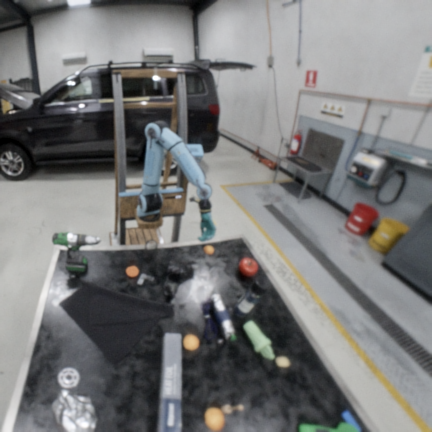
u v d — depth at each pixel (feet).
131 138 10.229
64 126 10.345
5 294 5.022
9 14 18.944
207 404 0.963
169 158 4.723
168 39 19.961
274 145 10.229
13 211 9.212
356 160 4.091
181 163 2.746
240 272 2.306
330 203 5.767
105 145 10.599
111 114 9.828
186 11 18.059
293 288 3.417
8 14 18.874
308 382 0.761
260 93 11.016
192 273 2.545
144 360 1.546
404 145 2.549
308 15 5.351
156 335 1.803
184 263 2.755
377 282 2.257
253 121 12.366
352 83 4.180
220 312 1.732
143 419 0.980
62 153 11.104
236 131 14.941
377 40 2.795
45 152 11.179
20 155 11.410
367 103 3.662
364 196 4.027
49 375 1.472
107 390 1.293
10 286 5.306
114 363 1.557
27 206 9.553
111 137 10.326
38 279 5.569
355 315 1.997
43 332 1.984
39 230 7.823
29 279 5.571
